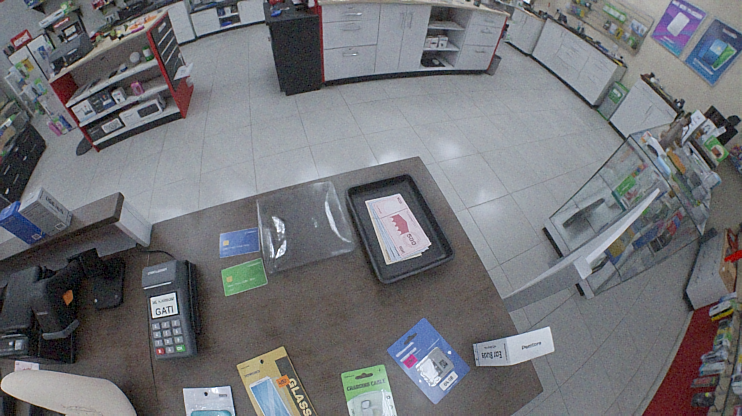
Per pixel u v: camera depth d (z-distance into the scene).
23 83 1.931
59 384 0.147
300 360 0.364
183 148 1.914
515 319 1.275
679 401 0.544
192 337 0.339
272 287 0.430
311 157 1.894
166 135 2.012
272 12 1.864
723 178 1.236
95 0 2.079
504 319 0.411
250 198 0.534
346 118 2.178
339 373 0.356
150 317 0.327
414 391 0.342
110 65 1.462
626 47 2.150
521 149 2.124
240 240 0.476
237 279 0.431
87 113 1.539
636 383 0.908
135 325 0.351
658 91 1.756
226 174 1.769
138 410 0.261
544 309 1.303
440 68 2.675
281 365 0.352
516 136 2.230
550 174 1.973
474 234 1.593
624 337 1.128
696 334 0.832
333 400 0.330
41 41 0.940
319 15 1.792
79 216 0.331
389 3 1.866
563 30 2.774
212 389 0.313
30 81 1.002
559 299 1.336
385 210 0.525
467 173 1.893
